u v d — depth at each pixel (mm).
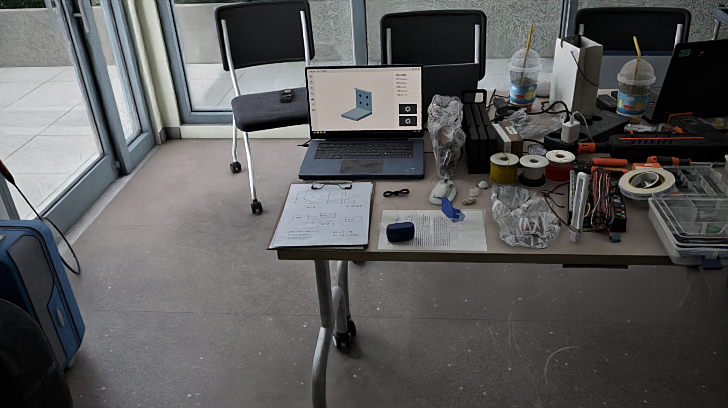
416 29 2688
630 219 1431
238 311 2333
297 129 3660
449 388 1960
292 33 3054
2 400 1715
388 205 1537
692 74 1780
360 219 1471
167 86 3599
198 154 3550
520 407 1882
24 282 1825
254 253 2660
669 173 1475
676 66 1754
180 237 2798
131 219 2955
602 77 2543
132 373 2081
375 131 1832
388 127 1824
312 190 1611
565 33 3214
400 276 2472
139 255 2688
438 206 1521
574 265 1374
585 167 1627
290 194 1597
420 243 1386
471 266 2508
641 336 2119
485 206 1511
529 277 2428
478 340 2139
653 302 2267
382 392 1958
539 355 2065
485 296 2341
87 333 2265
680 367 1990
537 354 2069
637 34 2586
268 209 2976
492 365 2036
